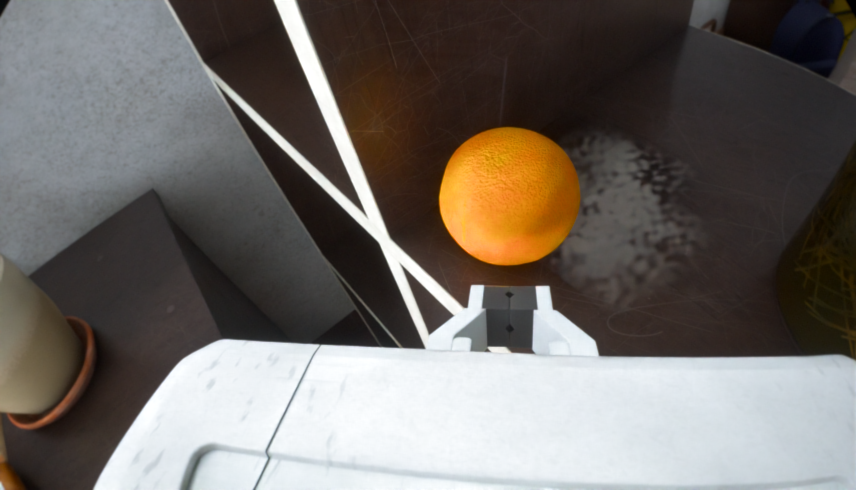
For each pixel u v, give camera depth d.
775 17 1.604
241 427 0.098
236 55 0.509
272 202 0.886
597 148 0.294
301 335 1.201
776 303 0.204
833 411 0.081
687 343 0.203
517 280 0.242
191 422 0.101
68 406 0.427
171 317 0.493
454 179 0.210
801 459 0.074
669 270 0.228
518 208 0.194
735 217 0.240
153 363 0.457
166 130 0.667
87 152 0.604
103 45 0.538
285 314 1.109
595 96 0.331
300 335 1.198
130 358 0.467
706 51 0.346
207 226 0.819
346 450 0.091
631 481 0.077
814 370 0.092
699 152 0.276
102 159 0.625
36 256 0.630
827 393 0.086
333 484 0.086
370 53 0.192
